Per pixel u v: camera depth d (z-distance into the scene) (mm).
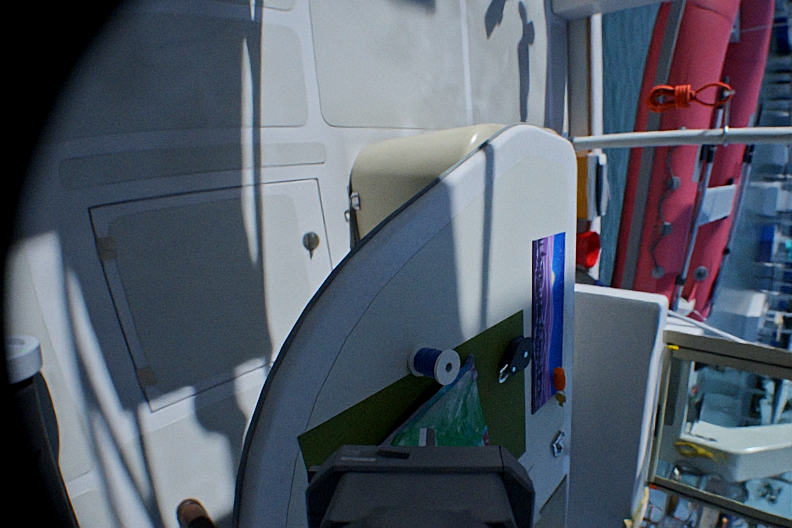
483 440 631
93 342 754
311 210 1119
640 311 1204
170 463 907
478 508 173
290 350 371
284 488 376
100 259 744
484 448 223
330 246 1185
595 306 1292
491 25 1591
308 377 381
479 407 621
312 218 1126
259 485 354
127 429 824
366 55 1167
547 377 800
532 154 636
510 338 667
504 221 601
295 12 974
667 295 2484
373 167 1123
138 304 816
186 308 899
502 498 182
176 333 889
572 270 824
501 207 590
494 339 629
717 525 2282
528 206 649
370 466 200
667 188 2221
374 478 193
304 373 377
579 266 2477
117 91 709
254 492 352
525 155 620
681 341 1236
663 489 1417
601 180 2093
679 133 1055
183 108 821
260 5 899
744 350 1124
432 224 483
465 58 1507
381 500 176
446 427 523
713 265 3267
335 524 159
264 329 1062
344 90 1132
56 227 670
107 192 736
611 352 1303
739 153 2926
